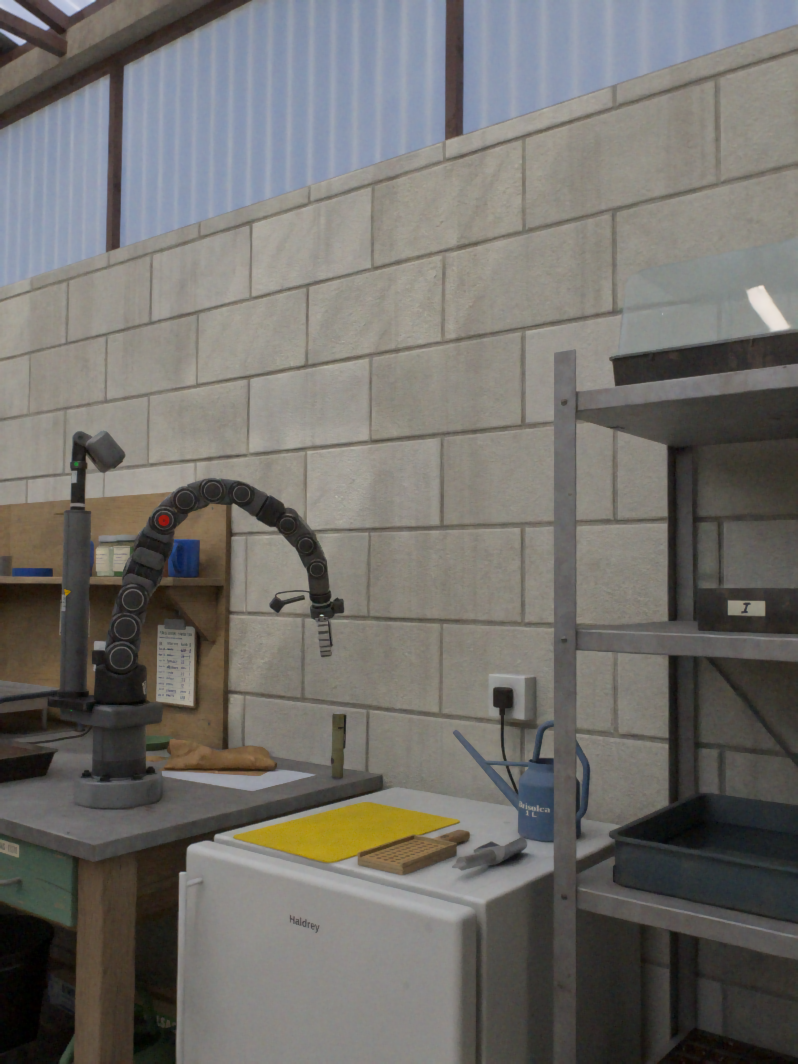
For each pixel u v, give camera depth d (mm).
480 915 1338
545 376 1952
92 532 2824
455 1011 1284
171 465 2662
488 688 2003
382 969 1358
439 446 2106
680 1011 1715
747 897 1262
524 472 1973
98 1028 1583
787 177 1676
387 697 2164
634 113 1857
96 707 1847
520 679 1905
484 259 2054
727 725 1699
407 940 1334
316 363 2340
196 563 2445
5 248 3445
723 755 1706
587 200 1911
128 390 2787
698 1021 1709
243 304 2504
